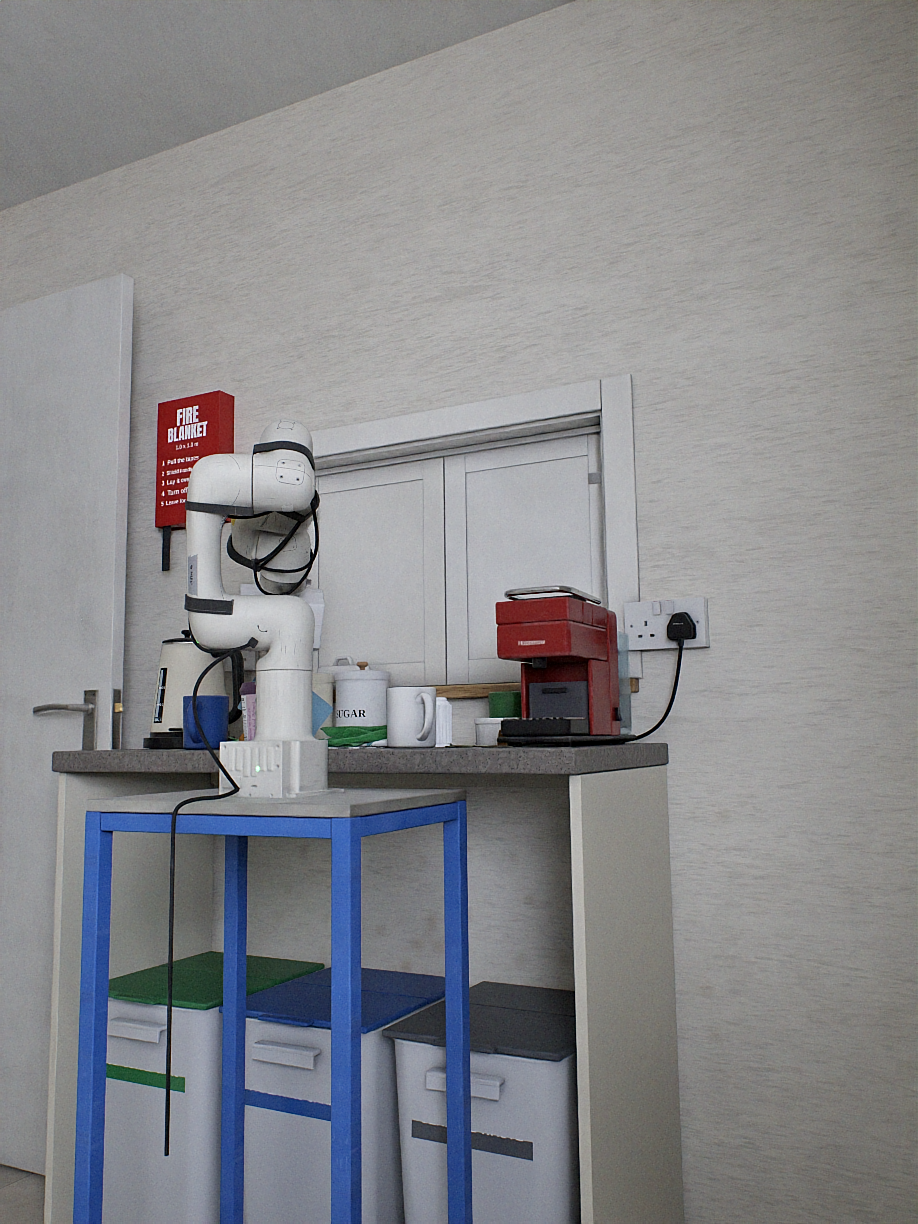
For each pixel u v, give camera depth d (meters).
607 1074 1.469
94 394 2.384
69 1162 1.883
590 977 1.439
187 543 1.438
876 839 1.666
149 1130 1.798
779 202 1.851
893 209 1.757
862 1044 1.645
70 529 2.374
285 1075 1.672
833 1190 1.642
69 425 2.412
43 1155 2.211
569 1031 1.564
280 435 1.480
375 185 2.281
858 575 1.722
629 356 1.955
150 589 2.471
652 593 1.886
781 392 1.814
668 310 1.928
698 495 1.864
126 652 2.487
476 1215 1.500
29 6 2.085
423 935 2.032
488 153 2.151
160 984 1.900
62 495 2.399
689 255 1.920
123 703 2.474
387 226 2.254
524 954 1.929
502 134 2.140
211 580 1.436
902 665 1.675
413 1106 1.560
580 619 1.594
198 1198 1.750
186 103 2.412
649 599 1.887
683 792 1.821
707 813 1.797
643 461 1.920
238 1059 1.615
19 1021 2.286
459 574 2.159
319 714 1.817
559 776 1.900
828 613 1.738
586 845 1.461
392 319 2.222
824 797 1.710
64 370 2.440
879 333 1.746
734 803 1.778
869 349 1.751
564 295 2.034
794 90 1.859
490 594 2.123
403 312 2.210
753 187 1.876
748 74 1.903
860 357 1.757
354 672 1.989
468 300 2.137
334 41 2.204
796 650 1.756
